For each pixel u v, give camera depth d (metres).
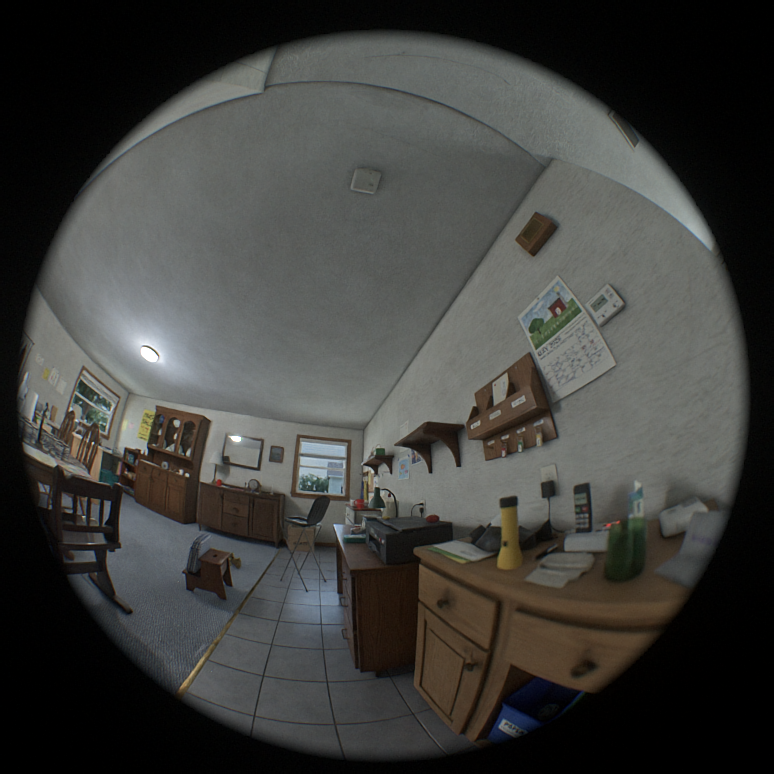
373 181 0.619
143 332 1.213
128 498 1.478
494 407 0.774
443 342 1.455
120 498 0.371
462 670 0.179
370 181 0.618
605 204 0.207
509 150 0.364
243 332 1.549
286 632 0.624
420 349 1.858
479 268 1.047
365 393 2.668
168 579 0.558
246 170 0.444
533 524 0.550
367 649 0.446
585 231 0.350
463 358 1.196
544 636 0.103
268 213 0.715
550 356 0.606
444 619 0.345
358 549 0.928
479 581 0.303
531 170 0.421
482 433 0.826
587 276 0.407
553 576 0.199
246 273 1.040
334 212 0.782
